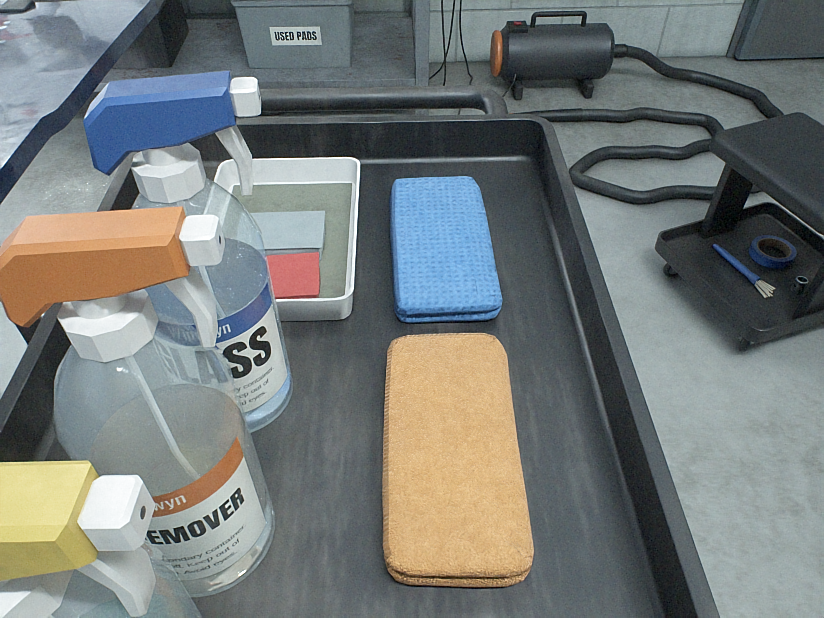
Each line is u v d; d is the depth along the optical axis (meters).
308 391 0.536
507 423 0.482
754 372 1.572
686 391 1.533
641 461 0.445
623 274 1.814
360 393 0.534
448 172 0.754
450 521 0.426
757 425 1.467
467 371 0.512
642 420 0.455
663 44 2.688
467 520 0.427
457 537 0.419
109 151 0.360
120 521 0.181
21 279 0.269
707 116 2.322
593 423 0.513
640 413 0.459
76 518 0.182
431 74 2.643
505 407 0.492
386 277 0.631
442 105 0.829
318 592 0.424
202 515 0.359
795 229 1.778
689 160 2.201
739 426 1.466
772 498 1.345
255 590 0.425
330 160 0.722
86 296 0.278
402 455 0.459
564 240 0.640
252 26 2.141
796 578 1.233
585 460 0.490
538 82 2.590
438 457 0.458
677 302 1.737
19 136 0.649
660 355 1.610
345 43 2.190
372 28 2.470
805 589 1.219
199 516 0.358
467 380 0.506
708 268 1.693
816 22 2.587
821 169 1.420
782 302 1.606
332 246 0.657
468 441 0.468
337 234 0.670
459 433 0.473
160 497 0.334
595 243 1.906
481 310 0.576
